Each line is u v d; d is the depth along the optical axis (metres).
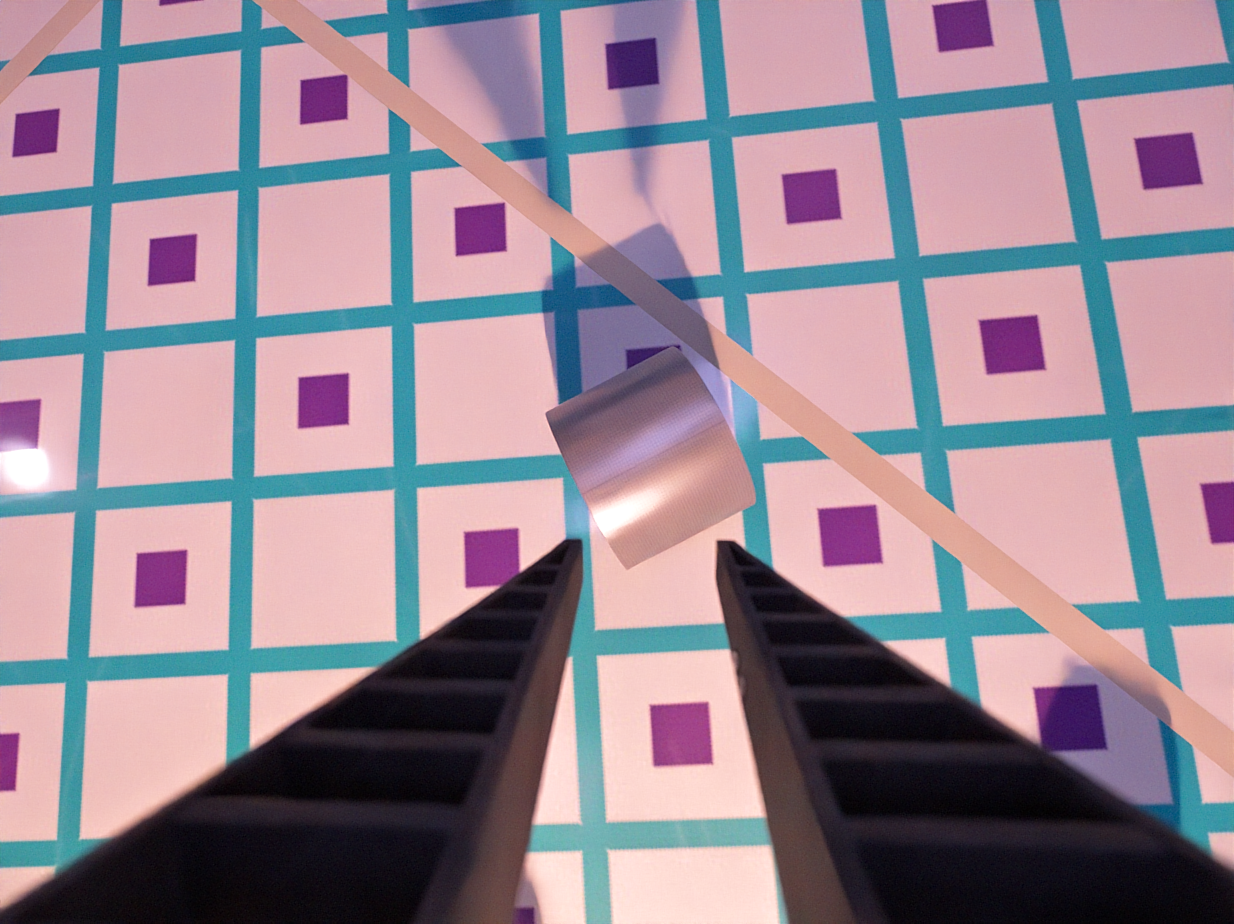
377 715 0.079
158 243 0.286
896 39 0.271
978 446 0.246
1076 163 0.257
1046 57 0.264
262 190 0.285
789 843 0.067
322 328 0.274
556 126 0.278
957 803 0.065
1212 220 0.250
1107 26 0.264
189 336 0.279
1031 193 0.257
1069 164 0.258
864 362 0.254
